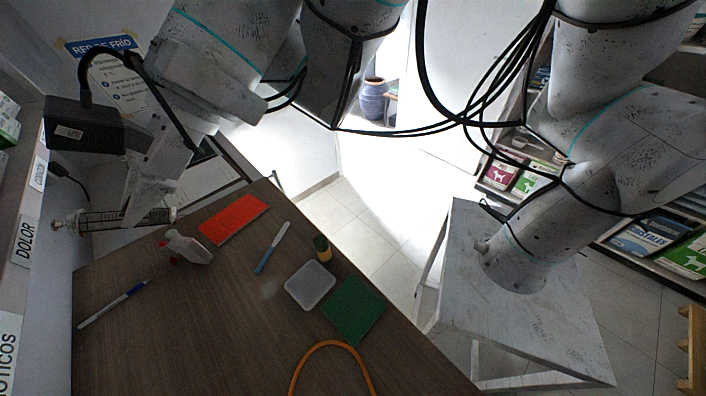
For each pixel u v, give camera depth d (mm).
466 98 1796
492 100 258
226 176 836
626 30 201
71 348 445
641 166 246
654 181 239
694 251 1192
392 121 2811
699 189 1075
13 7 621
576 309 471
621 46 212
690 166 220
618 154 263
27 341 392
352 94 336
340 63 269
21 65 435
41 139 310
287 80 319
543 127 347
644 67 223
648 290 1342
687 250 1210
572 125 305
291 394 383
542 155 1493
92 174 882
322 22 231
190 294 516
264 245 606
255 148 1415
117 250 605
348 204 1904
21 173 248
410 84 2121
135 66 197
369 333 451
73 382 407
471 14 1484
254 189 769
